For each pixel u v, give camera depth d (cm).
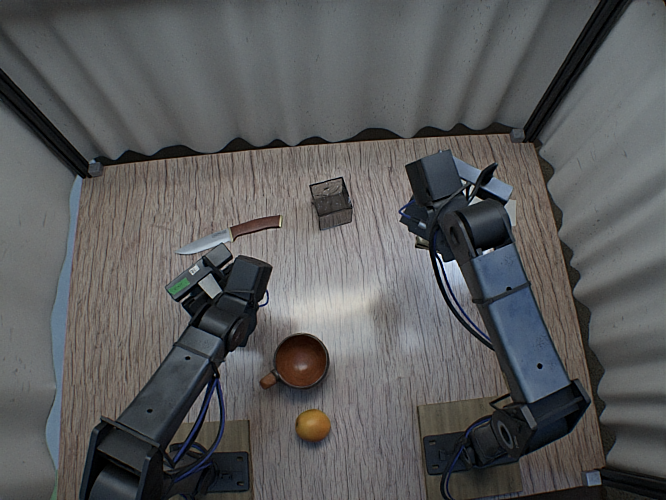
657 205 71.9
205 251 103.4
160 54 80.2
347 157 111.2
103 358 95.3
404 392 93.2
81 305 99.2
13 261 84.2
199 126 101.5
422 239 78.2
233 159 111.2
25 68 80.4
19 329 84.7
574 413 49.5
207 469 74.8
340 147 112.1
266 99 97.8
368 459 88.8
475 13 78.7
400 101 101.5
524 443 48.5
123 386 93.4
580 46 81.0
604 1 71.9
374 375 94.4
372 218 105.9
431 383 93.7
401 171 109.9
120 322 98.0
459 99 101.5
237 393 93.2
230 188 108.6
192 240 104.3
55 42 75.2
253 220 105.1
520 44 84.7
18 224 85.2
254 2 73.1
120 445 49.1
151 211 106.8
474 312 98.6
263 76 91.0
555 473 87.2
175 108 95.6
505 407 52.8
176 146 162.6
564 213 105.2
